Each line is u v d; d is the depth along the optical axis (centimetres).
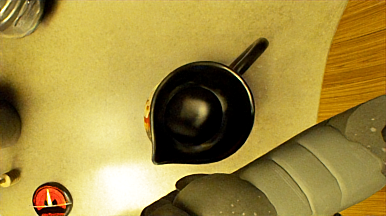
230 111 19.5
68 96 34.6
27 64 34.8
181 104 31.0
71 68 33.7
